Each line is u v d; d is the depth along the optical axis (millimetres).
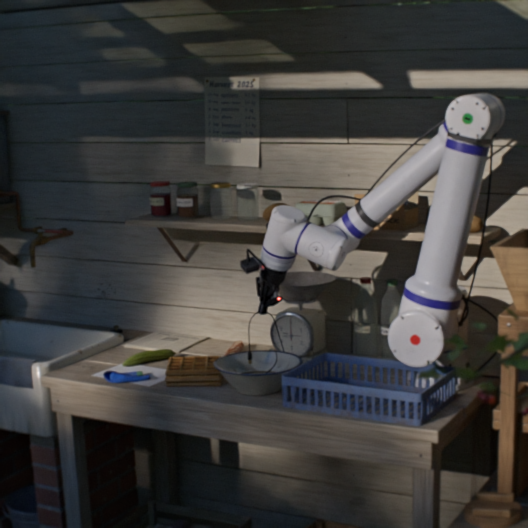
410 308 2884
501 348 1219
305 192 3507
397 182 3013
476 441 3281
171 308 3833
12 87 4011
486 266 3258
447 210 2811
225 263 3694
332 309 3533
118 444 3756
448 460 3432
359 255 3453
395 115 3315
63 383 3307
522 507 2847
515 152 3156
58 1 3866
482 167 2796
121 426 3768
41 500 3507
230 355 3229
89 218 3940
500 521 2718
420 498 2823
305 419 2919
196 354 3569
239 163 3590
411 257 3370
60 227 4010
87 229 3951
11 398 3474
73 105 3887
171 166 3732
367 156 3383
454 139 2777
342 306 3514
